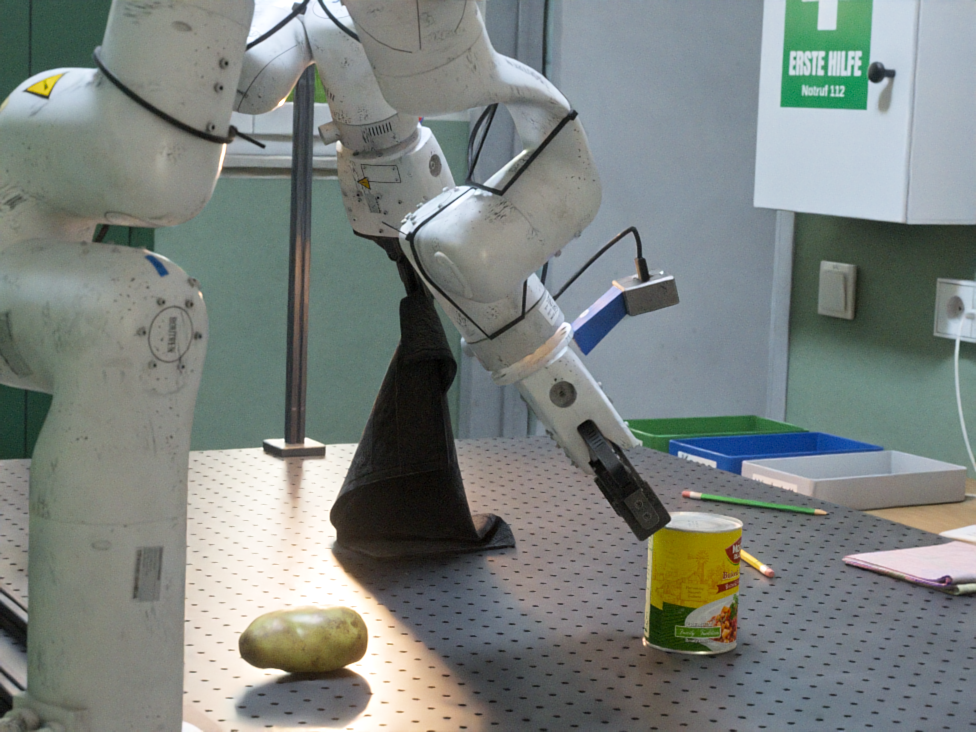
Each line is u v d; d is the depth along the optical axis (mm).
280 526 2174
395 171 1939
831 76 2974
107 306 1234
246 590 1890
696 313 4415
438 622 1800
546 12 4310
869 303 3156
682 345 4410
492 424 4285
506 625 1799
